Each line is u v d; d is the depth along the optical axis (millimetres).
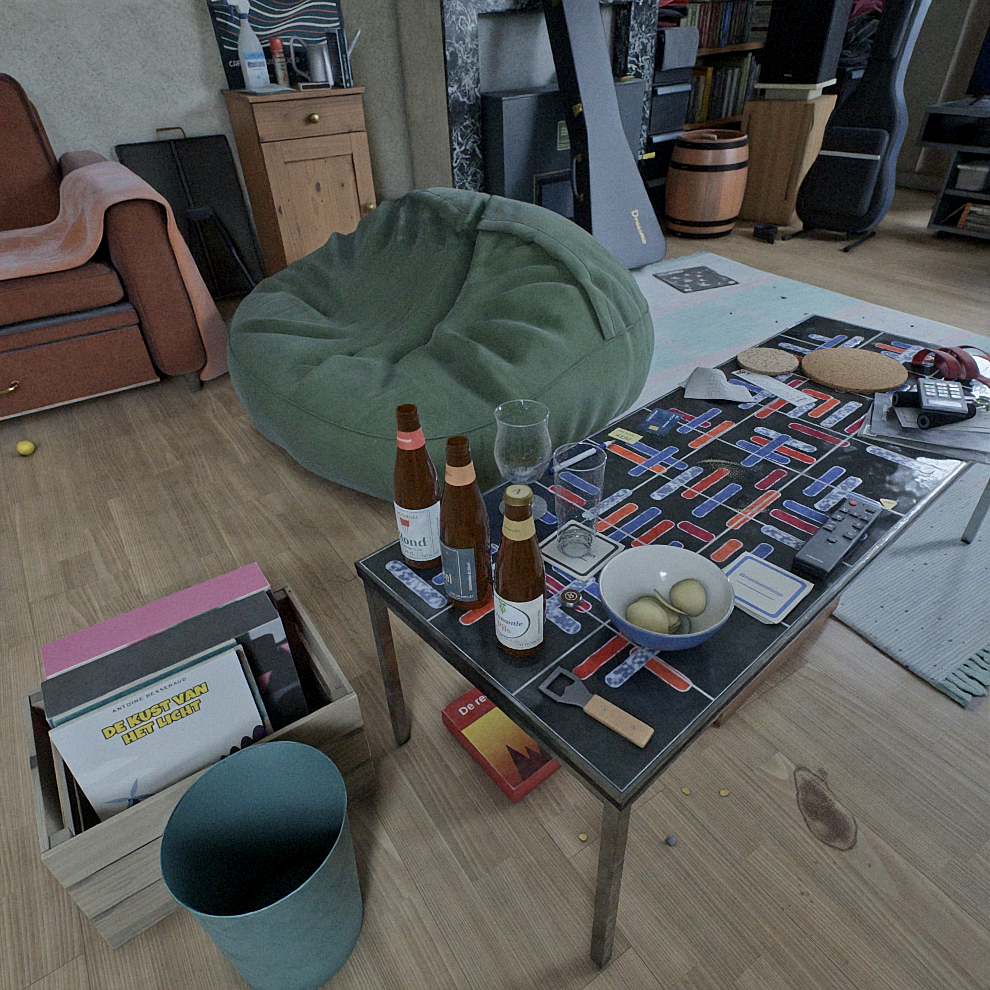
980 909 931
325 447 1600
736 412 1221
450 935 918
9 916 963
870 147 3066
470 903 949
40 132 2258
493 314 1717
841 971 876
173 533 1640
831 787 1070
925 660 1257
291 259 2761
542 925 924
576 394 1675
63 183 2115
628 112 3101
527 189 2995
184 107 2617
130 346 2028
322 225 2775
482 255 1795
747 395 1268
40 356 1917
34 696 976
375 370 1658
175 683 899
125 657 929
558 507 881
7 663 1330
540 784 1086
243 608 997
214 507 1721
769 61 3327
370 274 1988
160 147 2614
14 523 1693
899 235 3356
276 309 1964
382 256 2015
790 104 3310
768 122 3401
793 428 1170
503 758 1069
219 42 2540
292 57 2616
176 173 2670
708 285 2876
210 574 1516
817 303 2680
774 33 3264
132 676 903
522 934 916
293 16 2634
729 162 3221
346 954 889
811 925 917
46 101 2400
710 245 3358
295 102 2513
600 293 1729
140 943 927
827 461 1086
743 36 3596
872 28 3456
